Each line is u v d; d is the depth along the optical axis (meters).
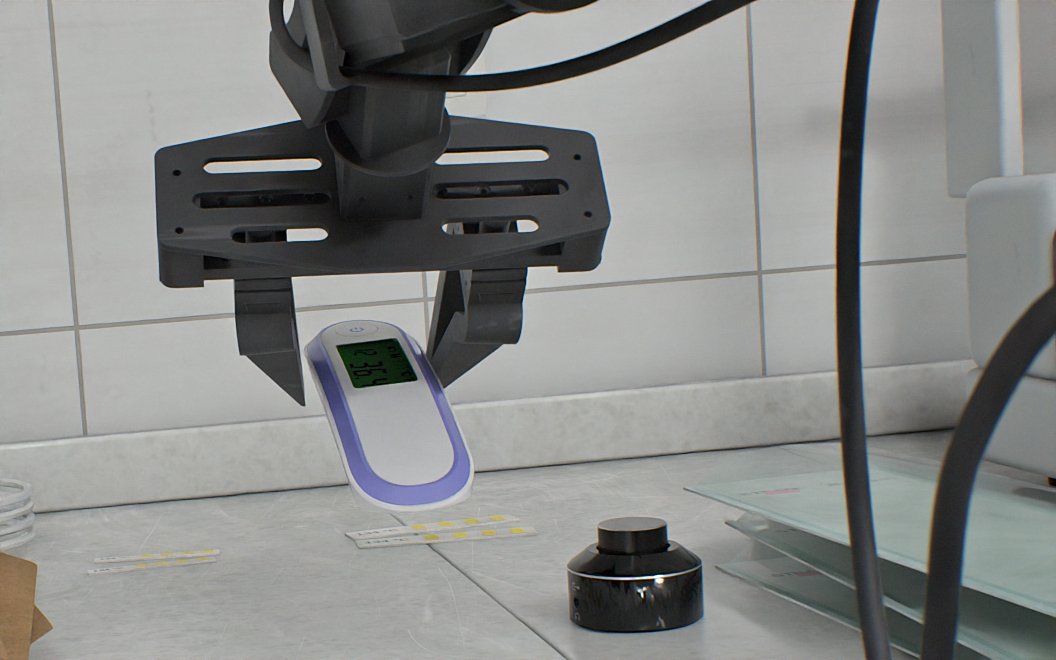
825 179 1.125
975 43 0.938
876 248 1.133
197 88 1.073
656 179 1.112
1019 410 0.900
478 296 0.658
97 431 1.084
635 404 1.106
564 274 1.110
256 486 1.082
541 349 1.113
